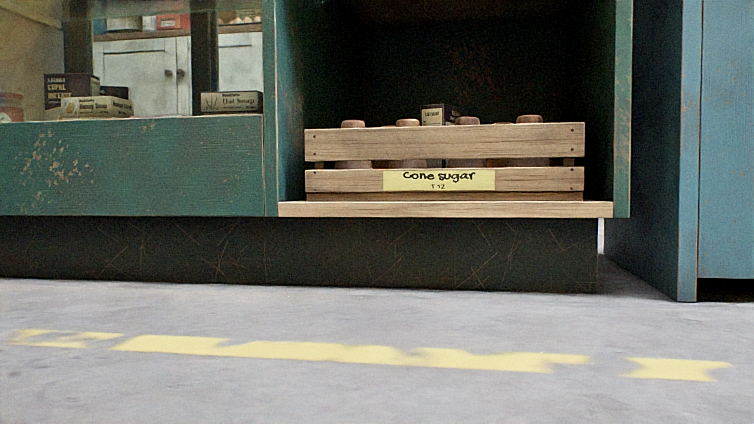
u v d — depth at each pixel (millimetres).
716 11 688
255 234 865
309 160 827
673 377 431
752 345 520
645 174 865
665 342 532
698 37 693
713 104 693
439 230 812
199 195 835
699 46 693
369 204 788
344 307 696
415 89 1309
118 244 909
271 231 859
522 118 813
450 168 790
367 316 647
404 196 807
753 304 698
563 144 760
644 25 874
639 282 862
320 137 822
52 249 933
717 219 699
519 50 1262
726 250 699
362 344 531
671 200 735
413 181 800
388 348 514
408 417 362
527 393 403
